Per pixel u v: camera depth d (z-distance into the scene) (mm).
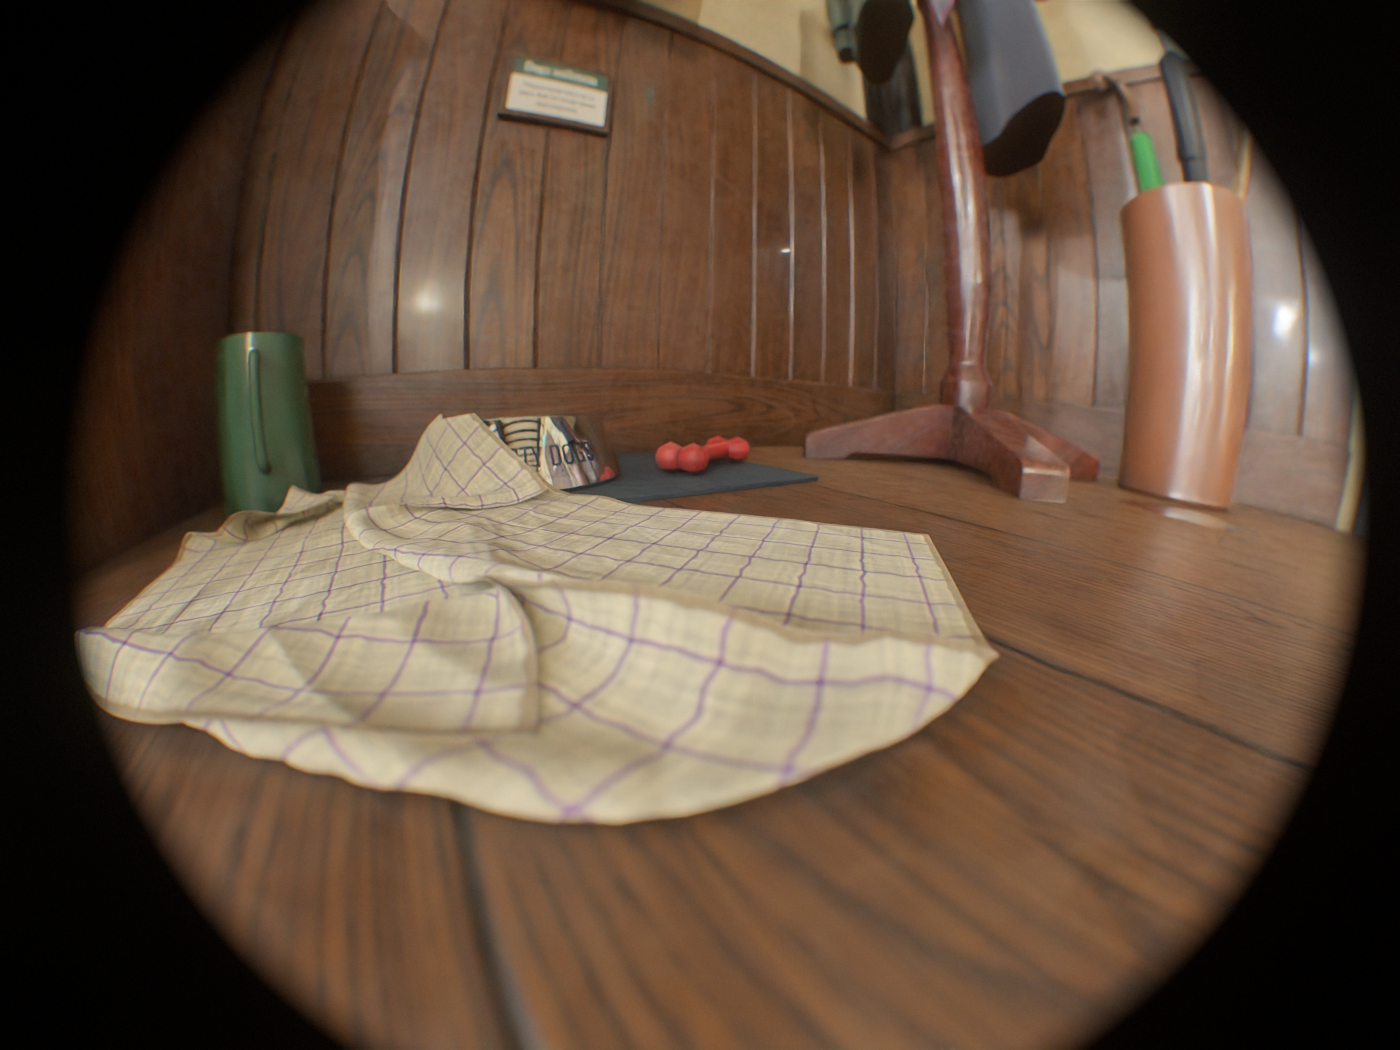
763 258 744
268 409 244
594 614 122
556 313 565
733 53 570
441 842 54
